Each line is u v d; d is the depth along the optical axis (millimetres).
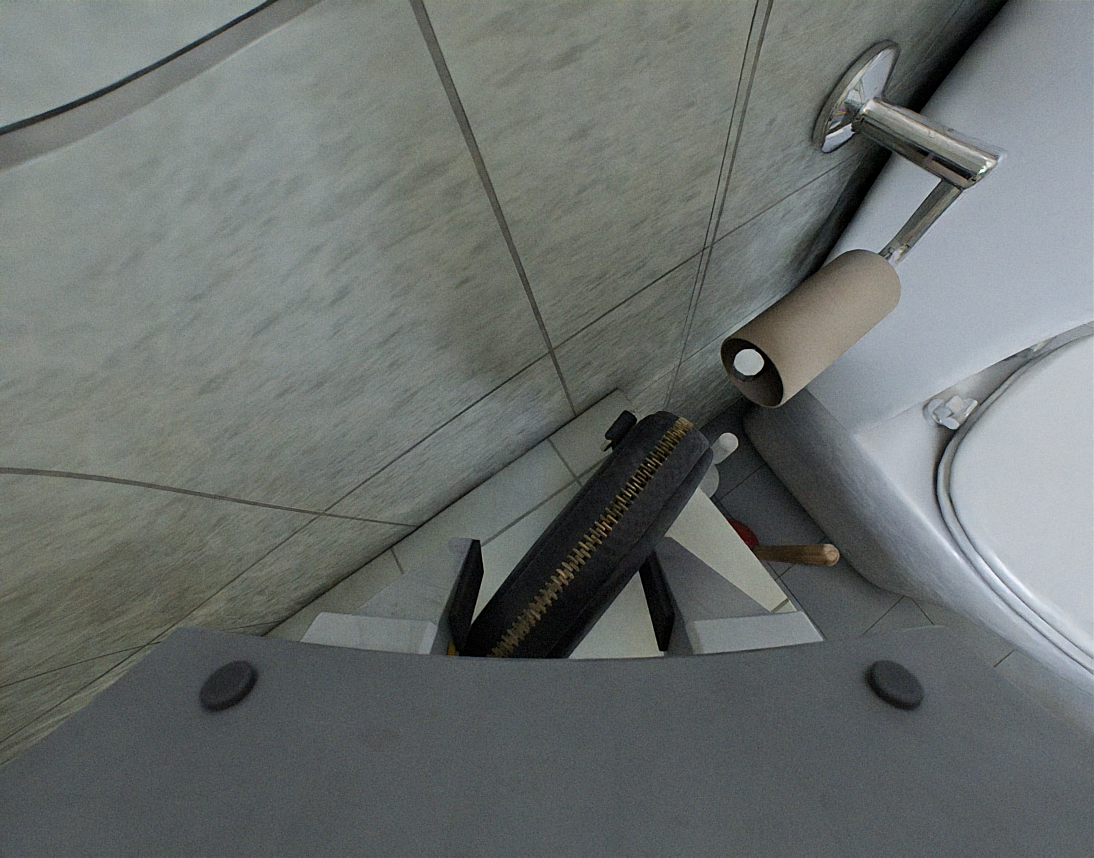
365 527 228
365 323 113
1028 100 143
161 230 62
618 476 90
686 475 92
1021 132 148
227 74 52
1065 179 146
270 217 73
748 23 96
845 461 440
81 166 51
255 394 107
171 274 69
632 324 220
